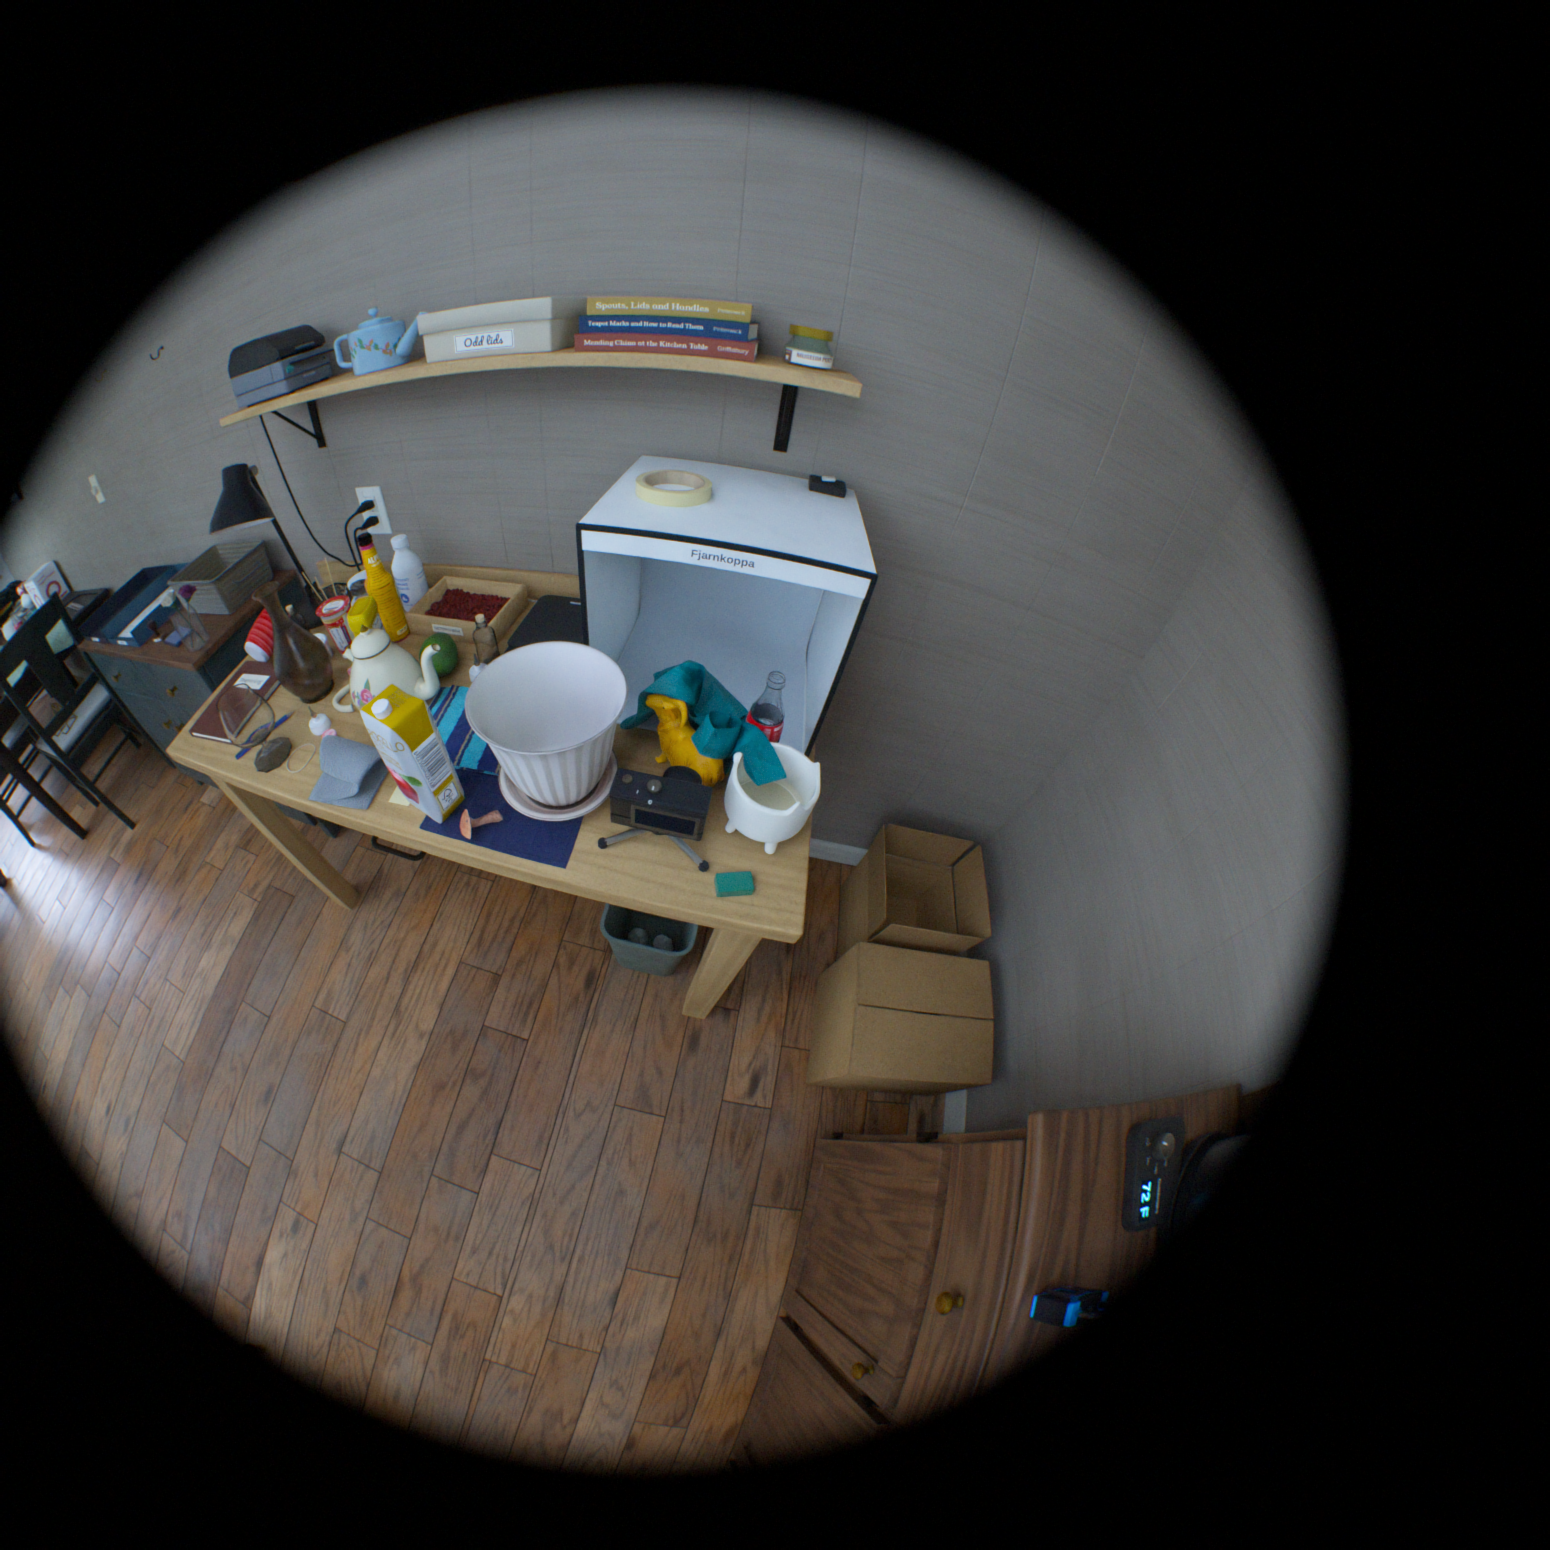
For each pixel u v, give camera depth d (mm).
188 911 1242
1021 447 529
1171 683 609
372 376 508
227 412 693
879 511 694
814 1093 1073
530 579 947
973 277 363
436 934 1300
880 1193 567
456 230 433
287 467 814
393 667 699
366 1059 1065
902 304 434
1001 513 622
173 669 867
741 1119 1037
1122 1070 533
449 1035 1132
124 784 1540
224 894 1300
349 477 827
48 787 1485
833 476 672
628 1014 1198
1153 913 583
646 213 405
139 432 706
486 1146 969
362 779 639
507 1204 884
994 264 335
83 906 1163
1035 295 343
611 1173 951
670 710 635
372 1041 1097
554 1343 664
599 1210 892
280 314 525
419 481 822
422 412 704
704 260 453
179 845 1390
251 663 838
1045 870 949
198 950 1168
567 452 738
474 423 715
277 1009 1107
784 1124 1027
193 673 855
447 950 1274
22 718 1171
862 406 572
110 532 1010
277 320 534
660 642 892
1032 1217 262
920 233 340
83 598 1206
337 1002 1148
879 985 968
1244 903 385
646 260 466
